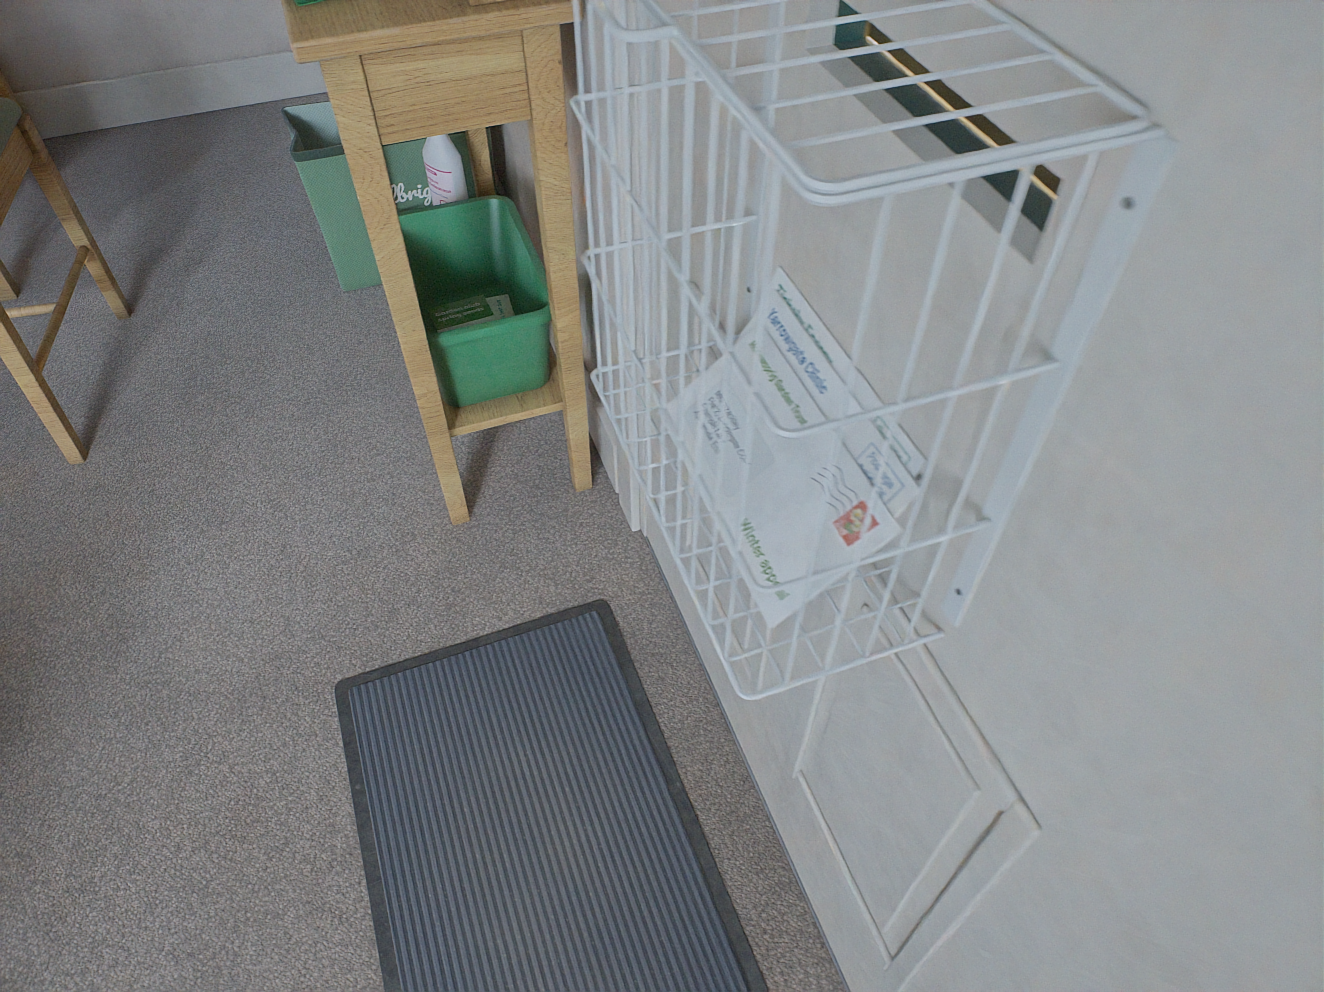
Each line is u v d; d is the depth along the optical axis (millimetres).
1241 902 411
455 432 1390
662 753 1253
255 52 2397
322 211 1773
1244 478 351
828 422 402
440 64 976
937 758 659
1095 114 374
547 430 1662
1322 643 337
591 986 1062
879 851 823
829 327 658
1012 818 575
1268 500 343
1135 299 379
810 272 664
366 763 1241
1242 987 425
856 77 562
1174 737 426
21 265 1998
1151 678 430
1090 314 402
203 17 2298
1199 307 350
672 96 840
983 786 617
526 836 1176
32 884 1142
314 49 898
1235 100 313
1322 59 282
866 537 590
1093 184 385
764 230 722
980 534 534
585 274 1402
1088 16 364
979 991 710
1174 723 423
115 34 2259
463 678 1325
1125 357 393
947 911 709
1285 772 369
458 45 968
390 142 1018
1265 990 411
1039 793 552
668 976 1069
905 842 758
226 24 2327
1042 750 536
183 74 2362
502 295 1587
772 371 686
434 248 1532
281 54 2408
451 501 1474
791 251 685
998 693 567
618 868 1149
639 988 1060
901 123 336
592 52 521
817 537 467
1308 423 319
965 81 445
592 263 664
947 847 698
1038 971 611
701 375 483
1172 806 440
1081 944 550
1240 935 417
